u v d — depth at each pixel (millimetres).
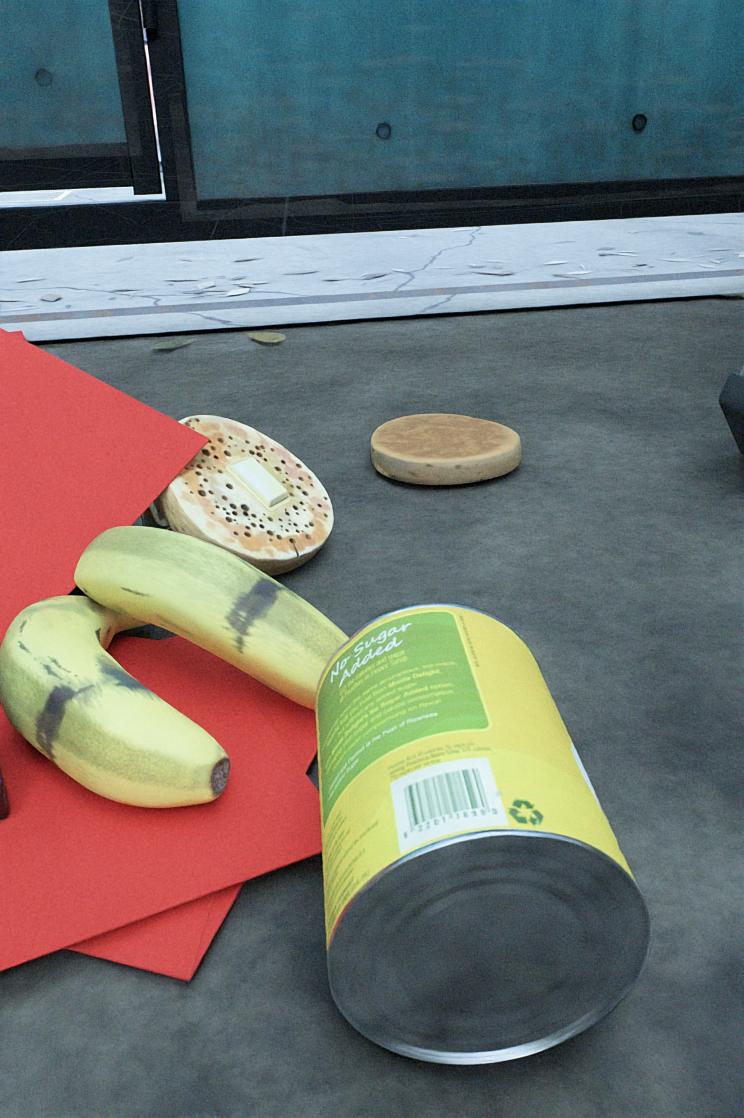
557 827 197
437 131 1060
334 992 210
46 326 1043
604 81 1073
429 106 1047
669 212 1150
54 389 467
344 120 1034
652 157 1121
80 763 295
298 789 313
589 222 1815
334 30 993
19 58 948
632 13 1045
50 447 446
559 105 1075
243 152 1029
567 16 1034
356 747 237
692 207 1153
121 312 1088
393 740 228
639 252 1430
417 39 1014
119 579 353
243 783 317
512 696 242
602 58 1061
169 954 257
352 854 208
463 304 1091
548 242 1564
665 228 1695
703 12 1059
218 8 965
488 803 200
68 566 411
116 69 969
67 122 982
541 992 216
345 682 267
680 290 1133
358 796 221
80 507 429
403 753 222
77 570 381
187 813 303
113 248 1653
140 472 445
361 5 988
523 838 194
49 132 983
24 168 991
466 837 191
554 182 1114
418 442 599
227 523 447
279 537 464
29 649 320
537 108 1071
